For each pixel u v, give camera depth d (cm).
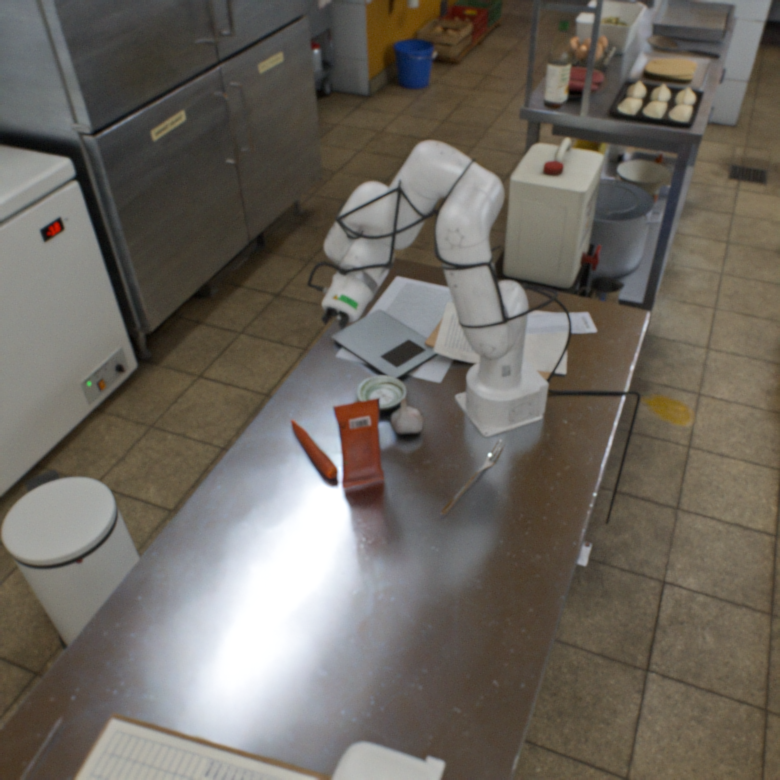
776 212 388.8
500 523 127.7
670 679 199.1
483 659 109.2
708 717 191.5
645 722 190.5
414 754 99.1
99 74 226.0
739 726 189.8
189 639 111.5
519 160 434.2
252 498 131.7
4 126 240.9
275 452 140.0
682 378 290.4
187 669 108.0
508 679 106.9
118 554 189.3
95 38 221.3
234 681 106.6
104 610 115.1
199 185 284.1
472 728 101.7
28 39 216.0
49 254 232.4
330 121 475.9
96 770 97.1
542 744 186.4
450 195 116.5
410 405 149.7
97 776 96.6
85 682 106.5
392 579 119.4
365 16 474.6
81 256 245.0
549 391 151.7
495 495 132.3
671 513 240.9
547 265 249.3
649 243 326.0
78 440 264.8
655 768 182.1
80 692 105.4
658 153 332.4
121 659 109.1
